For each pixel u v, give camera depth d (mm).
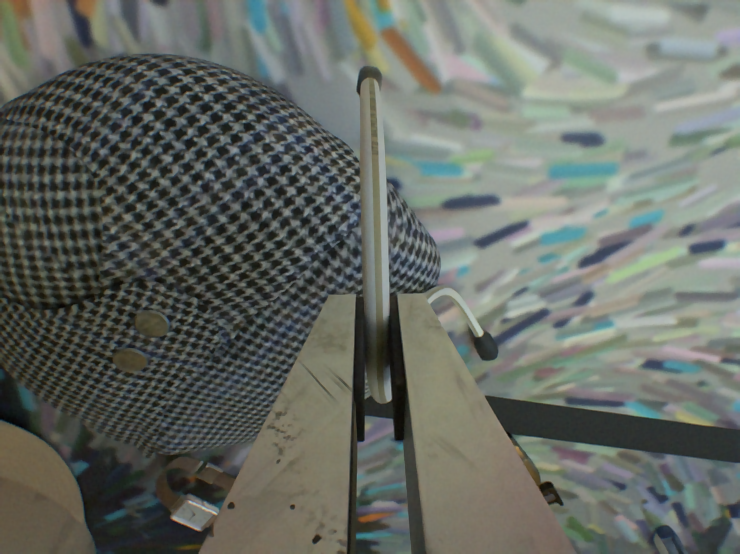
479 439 79
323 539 64
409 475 88
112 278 190
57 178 179
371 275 109
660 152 275
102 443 375
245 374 243
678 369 350
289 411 85
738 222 296
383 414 365
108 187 179
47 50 245
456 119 264
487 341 320
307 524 66
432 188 282
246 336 225
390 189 215
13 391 349
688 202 289
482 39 246
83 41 243
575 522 430
